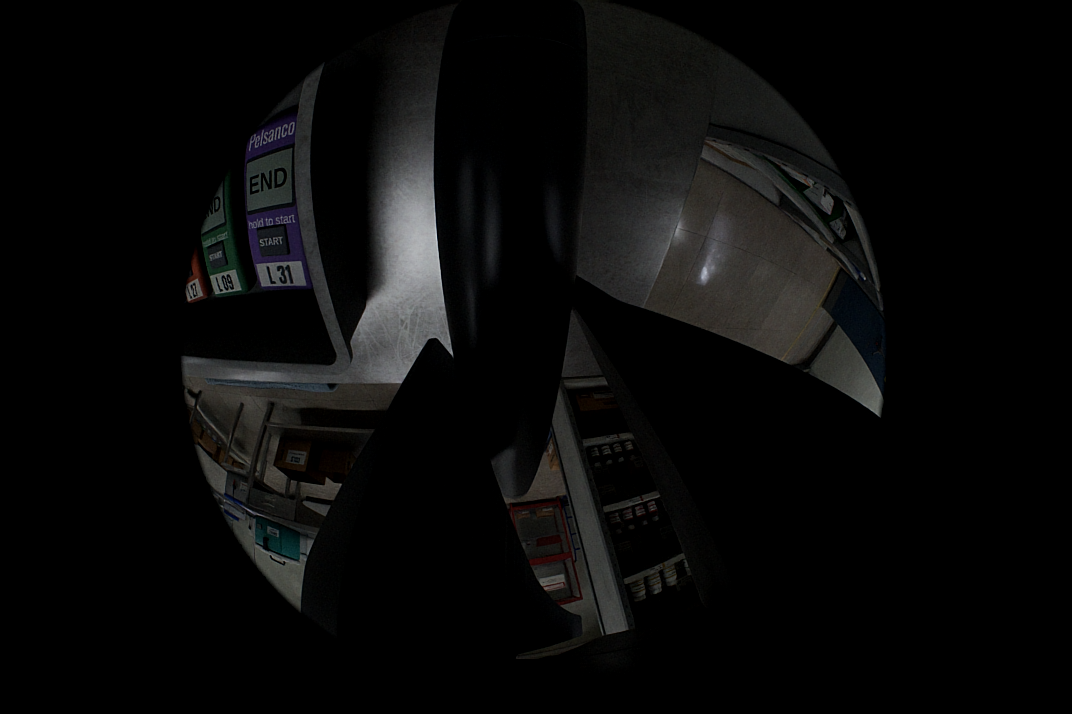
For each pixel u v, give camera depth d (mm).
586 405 1494
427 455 50
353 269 103
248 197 54
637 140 95
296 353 97
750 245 1171
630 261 144
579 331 176
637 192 115
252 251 72
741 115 274
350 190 84
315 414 1511
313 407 1455
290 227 74
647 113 85
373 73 53
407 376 60
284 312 112
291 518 855
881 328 893
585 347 188
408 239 112
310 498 2924
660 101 80
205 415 1233
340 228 83
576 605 2929
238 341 88
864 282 740
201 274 60
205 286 66
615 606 735
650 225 129
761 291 1462
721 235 1109
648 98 79
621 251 138
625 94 78
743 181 780
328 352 103
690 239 1110
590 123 89
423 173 93
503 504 67
